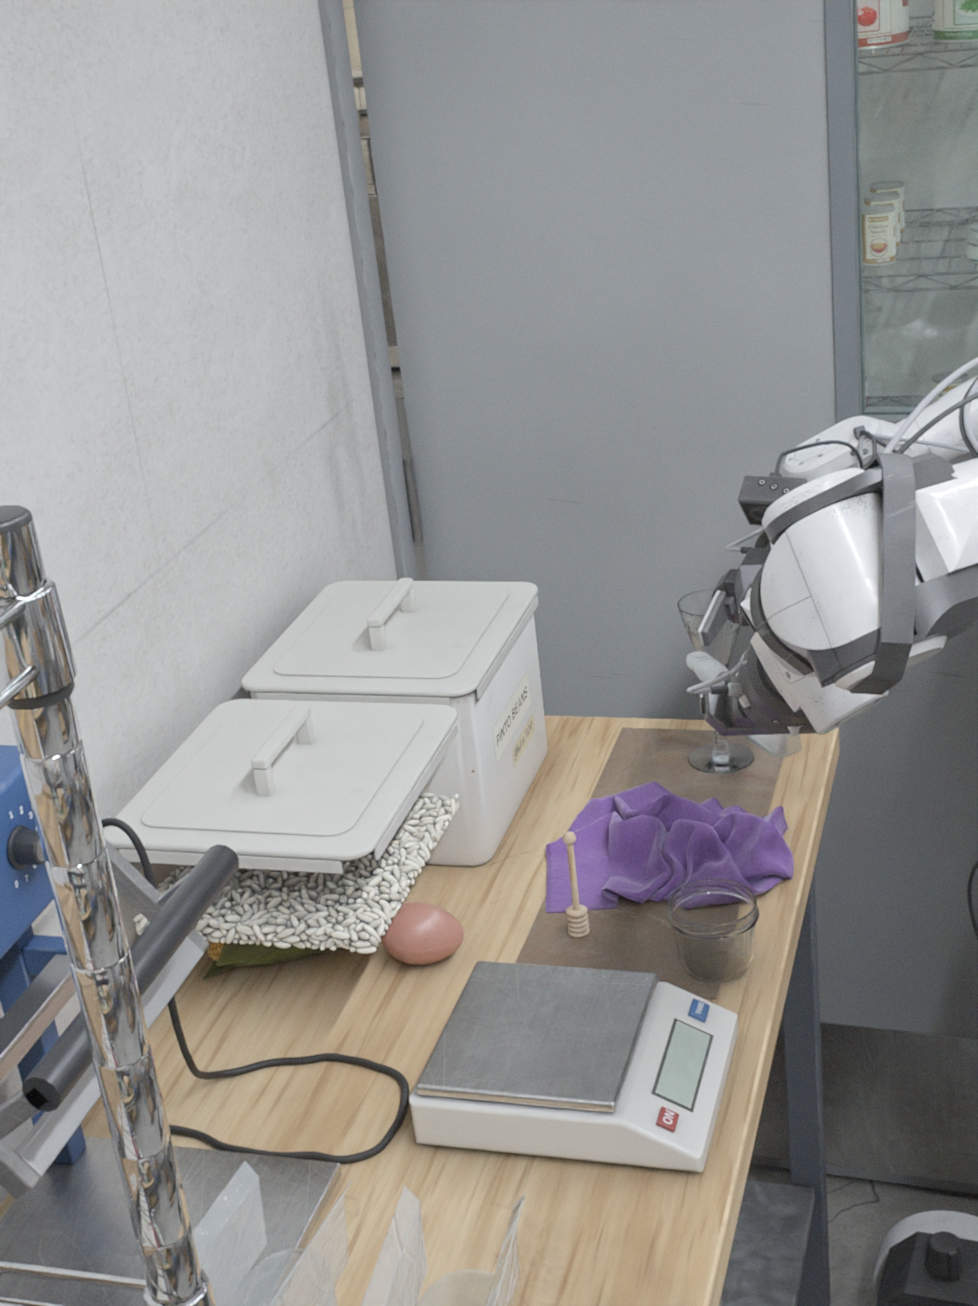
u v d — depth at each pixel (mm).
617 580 2313
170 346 1727
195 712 1792
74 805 719
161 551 1717
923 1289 2118
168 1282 817
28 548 679
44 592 685
